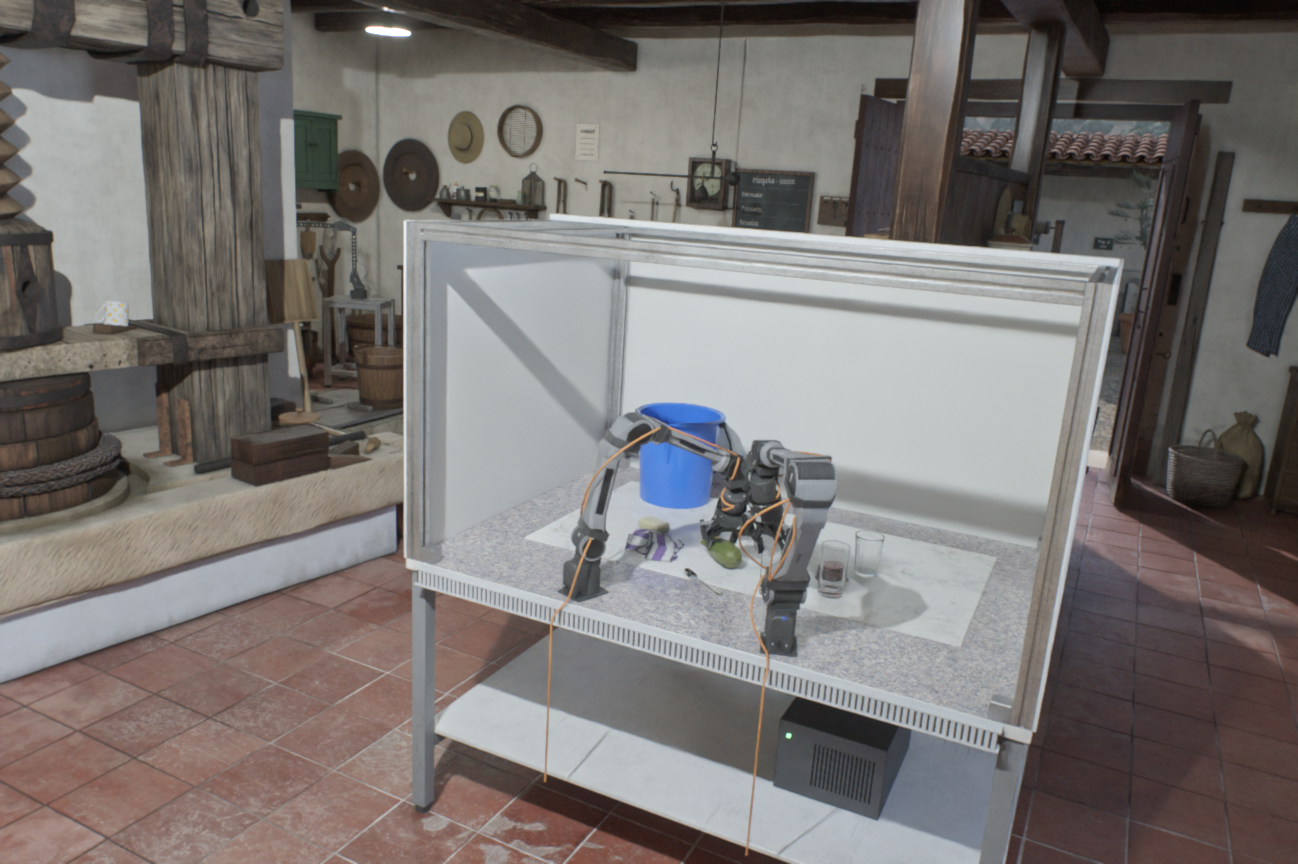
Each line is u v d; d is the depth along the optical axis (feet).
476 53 26.184
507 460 8.883
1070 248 47.354
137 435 13.523
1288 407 18.585
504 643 11.445
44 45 10.240
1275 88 18.265
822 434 9.597
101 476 10.987
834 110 22.101
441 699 10.146
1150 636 12.732
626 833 8.232
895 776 7.885
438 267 7.534
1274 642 12.786
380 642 11.283
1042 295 5.269
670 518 9.049
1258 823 8.908
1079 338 5.229
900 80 21.303
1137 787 9.353
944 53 9.102
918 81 9.258
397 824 8.166
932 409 9.064
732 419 10.003
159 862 7.557
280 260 15.032
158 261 12.182
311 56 25.645
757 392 9.820
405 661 10.893
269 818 8.141
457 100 26.757
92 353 10.994
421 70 27.111
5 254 10.011
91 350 10.978
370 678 10.475
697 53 23.334
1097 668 11.743
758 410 9.854
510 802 8.556
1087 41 16.147
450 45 26.511
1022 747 5.846
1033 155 14.829
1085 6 15.153
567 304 9.389
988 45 20.379
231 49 11.453
